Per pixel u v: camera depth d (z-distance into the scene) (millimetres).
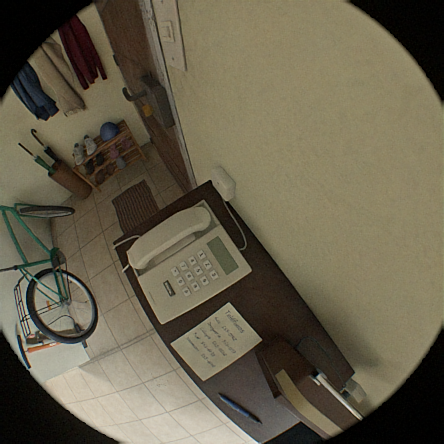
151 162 1507
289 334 253
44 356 465
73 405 536
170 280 269
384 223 75
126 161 1421
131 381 764
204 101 188
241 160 206
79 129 990
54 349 576
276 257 295
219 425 625
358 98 53
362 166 74
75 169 1018
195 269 268
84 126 1005
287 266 270
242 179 238
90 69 642
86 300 1003
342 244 122
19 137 607
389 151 54
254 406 190
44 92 534
